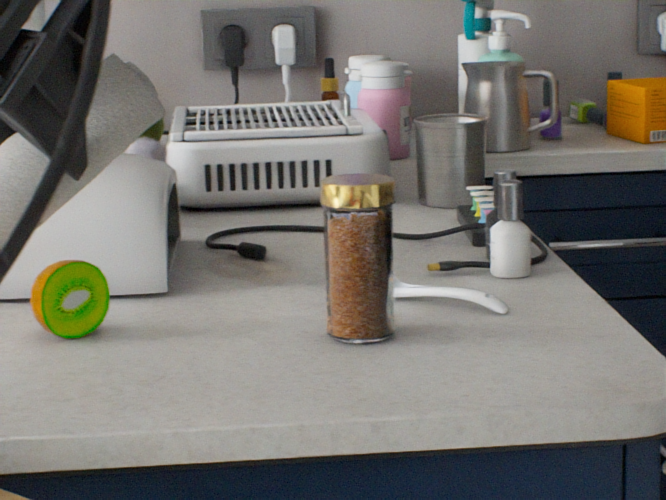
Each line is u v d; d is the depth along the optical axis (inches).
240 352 38.48
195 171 56.75
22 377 36.85
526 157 69.19
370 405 33.97
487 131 69.68
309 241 51.67
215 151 56.66
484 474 34.53
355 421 33.06
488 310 41.91
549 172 69.45
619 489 34.91
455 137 56.04
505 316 41.23
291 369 36.88
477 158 56.66
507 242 45.22
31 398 35.18
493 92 69.36
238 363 37.52
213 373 36.74
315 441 33.07
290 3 79.91
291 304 43.18
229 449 32.94
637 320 71.95
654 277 71.54
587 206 70.47
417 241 51.18
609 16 81.56
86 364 37.80
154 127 72.93
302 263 48.36
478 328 40.10
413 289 42.85
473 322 40.71
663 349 72.68
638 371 35.93
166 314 42.46
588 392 34.45
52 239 44.01
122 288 44.23
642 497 35.05
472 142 56.32
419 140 56.88
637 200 70.62
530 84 82.02
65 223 44.13
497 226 45.56
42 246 43.99
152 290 44.34
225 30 78.17
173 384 35.94
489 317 41.17
